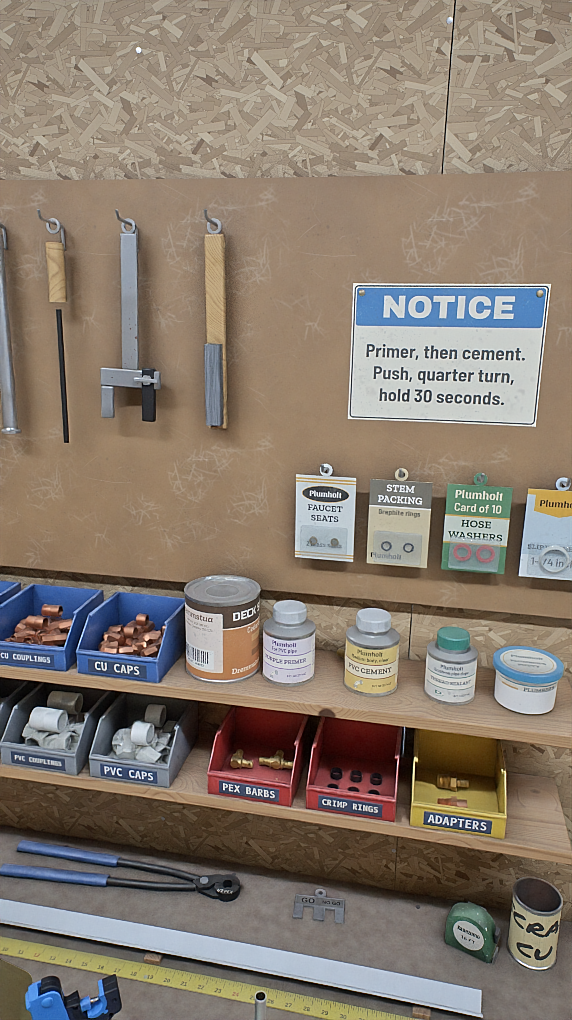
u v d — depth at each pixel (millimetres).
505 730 948
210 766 1073
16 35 1010
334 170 971
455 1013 1028
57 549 1180
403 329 981
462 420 995
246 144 985
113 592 1204
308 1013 1021
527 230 924
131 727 1174
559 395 966
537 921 1075
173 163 1010
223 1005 1032
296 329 1013
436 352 980
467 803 1062
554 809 1059
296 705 1001
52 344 1091
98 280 1052
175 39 970
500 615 1081
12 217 1054
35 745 1165
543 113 907
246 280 1010
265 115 971
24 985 941
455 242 944
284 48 947
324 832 1240
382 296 977
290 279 998
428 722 968
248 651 1049
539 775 1134
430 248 952
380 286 974
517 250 932
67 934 1117
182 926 1158
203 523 1117
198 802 1075
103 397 1060
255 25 947
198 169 1006
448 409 995
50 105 1024
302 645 1028
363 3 916
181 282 1029
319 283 991
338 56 937
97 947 1120
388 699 1010
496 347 964
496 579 1047
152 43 977
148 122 1003
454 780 1078
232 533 1111
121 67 993
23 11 1000
